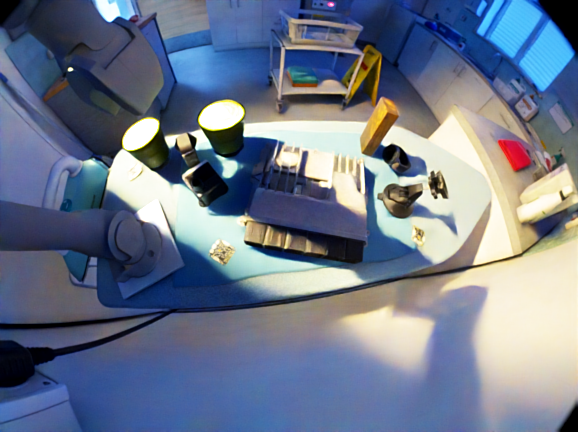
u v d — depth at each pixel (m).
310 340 0.307
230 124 0.296
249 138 0.396
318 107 1.621
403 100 1.810
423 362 0.132
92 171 0.323
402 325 0.263
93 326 0.421
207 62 1.845
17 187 0.210
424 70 1.593
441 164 0.420
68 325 0.359
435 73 1.454
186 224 0.336
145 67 0.153
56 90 0.524
